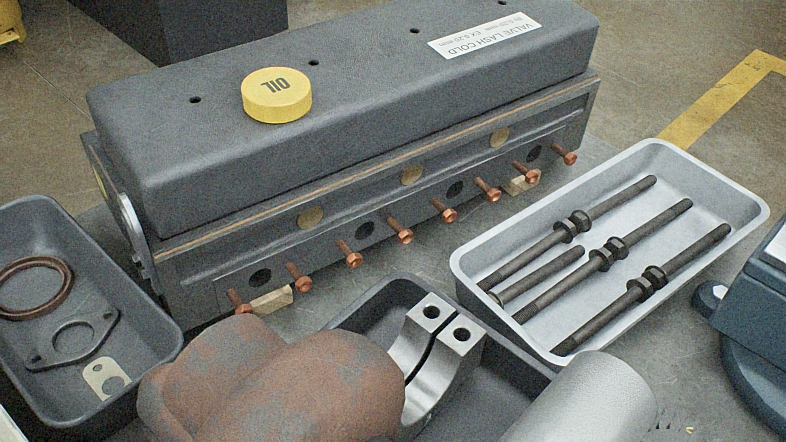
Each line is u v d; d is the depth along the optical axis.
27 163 1.951
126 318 0.575
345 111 0.521
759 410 0.537
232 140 0.486
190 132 0.490
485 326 0.546
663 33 2.642
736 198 0.674
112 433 0.503
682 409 0.547
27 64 2.305
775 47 2.602
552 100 0.655
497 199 0.652
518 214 0.631
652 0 2.830
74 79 2.249
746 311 0.544
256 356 0.300
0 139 2.019
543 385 0.522
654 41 2.597
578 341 0.570
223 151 0.479
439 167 0.623
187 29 2.211
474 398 0.541
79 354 0.545
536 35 0.609
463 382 0.551
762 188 2.022
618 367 0.266
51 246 0.627
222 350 0.301
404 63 0.567
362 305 0.556
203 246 0.505
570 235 0.651
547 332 0.590
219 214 0.507
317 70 0.554
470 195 0.674
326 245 0.589
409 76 0.554
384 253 0.649
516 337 0.552
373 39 0.592
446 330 0.517
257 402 0.256
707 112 2.282
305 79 0.516
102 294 0.593
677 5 2.808
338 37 0.591
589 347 0.530
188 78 0.537
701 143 2.163
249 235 0.532
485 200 0.708
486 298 0.560
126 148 0.476
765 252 0.513
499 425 0.526
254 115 0.501
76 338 0.563
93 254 0.572
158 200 0.466
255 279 0.581
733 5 2.828
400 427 0.472
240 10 2.328
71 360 0.541
